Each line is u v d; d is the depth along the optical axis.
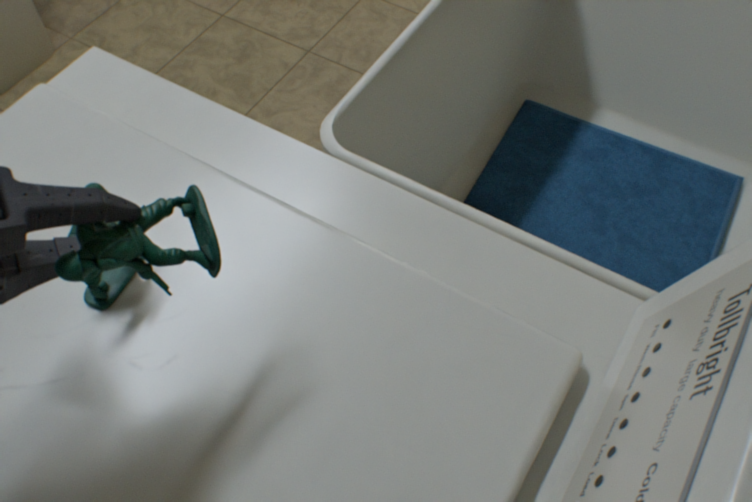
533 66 1.186
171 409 0.456
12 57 1.920
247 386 0.465
